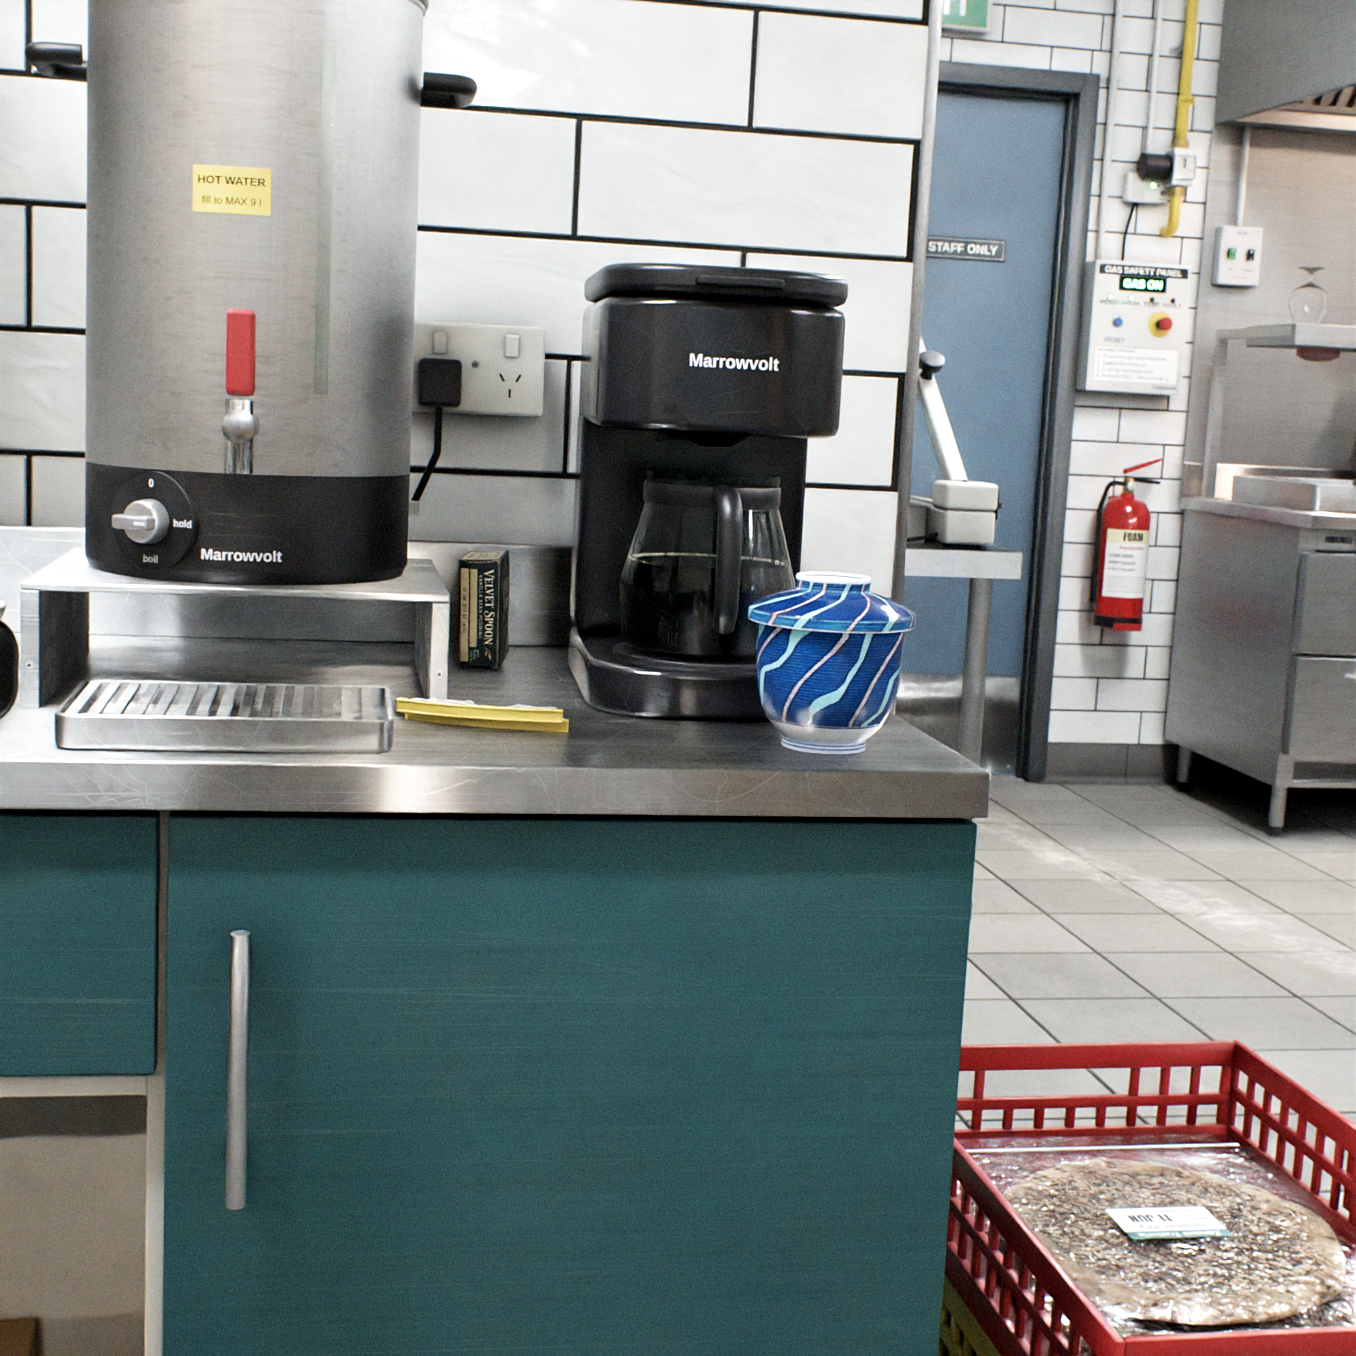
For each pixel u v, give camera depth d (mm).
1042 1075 3246
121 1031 1134
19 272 1566
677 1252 1218
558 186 1632
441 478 1652
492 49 1605
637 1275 1216
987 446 5712
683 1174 1211
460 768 1135
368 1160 1173
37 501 1595
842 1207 1234
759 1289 1232
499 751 1183
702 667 1338
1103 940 4102
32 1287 1678
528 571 1660
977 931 4123
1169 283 5561
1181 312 5581
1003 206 5609
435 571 1433
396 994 1160
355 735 1146
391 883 1149
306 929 1144
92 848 1114
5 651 1204
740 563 1298
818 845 1194
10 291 1566
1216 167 5618
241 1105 1109
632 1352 1223
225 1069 1148
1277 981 3865
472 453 1653
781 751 1231
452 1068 1173
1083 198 5564
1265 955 4049
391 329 1317
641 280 1293
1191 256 5657
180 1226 1158
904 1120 1233
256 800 1116
